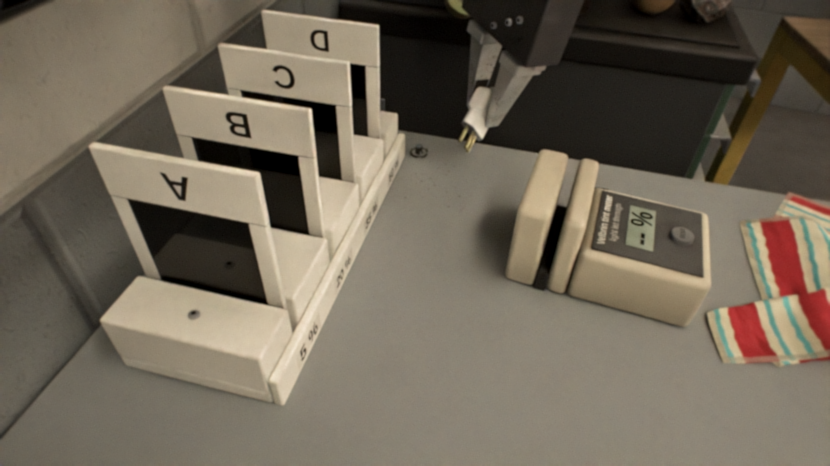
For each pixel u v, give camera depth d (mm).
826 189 2098
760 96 1097
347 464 328
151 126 419
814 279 451
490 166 563
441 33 674
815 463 340
